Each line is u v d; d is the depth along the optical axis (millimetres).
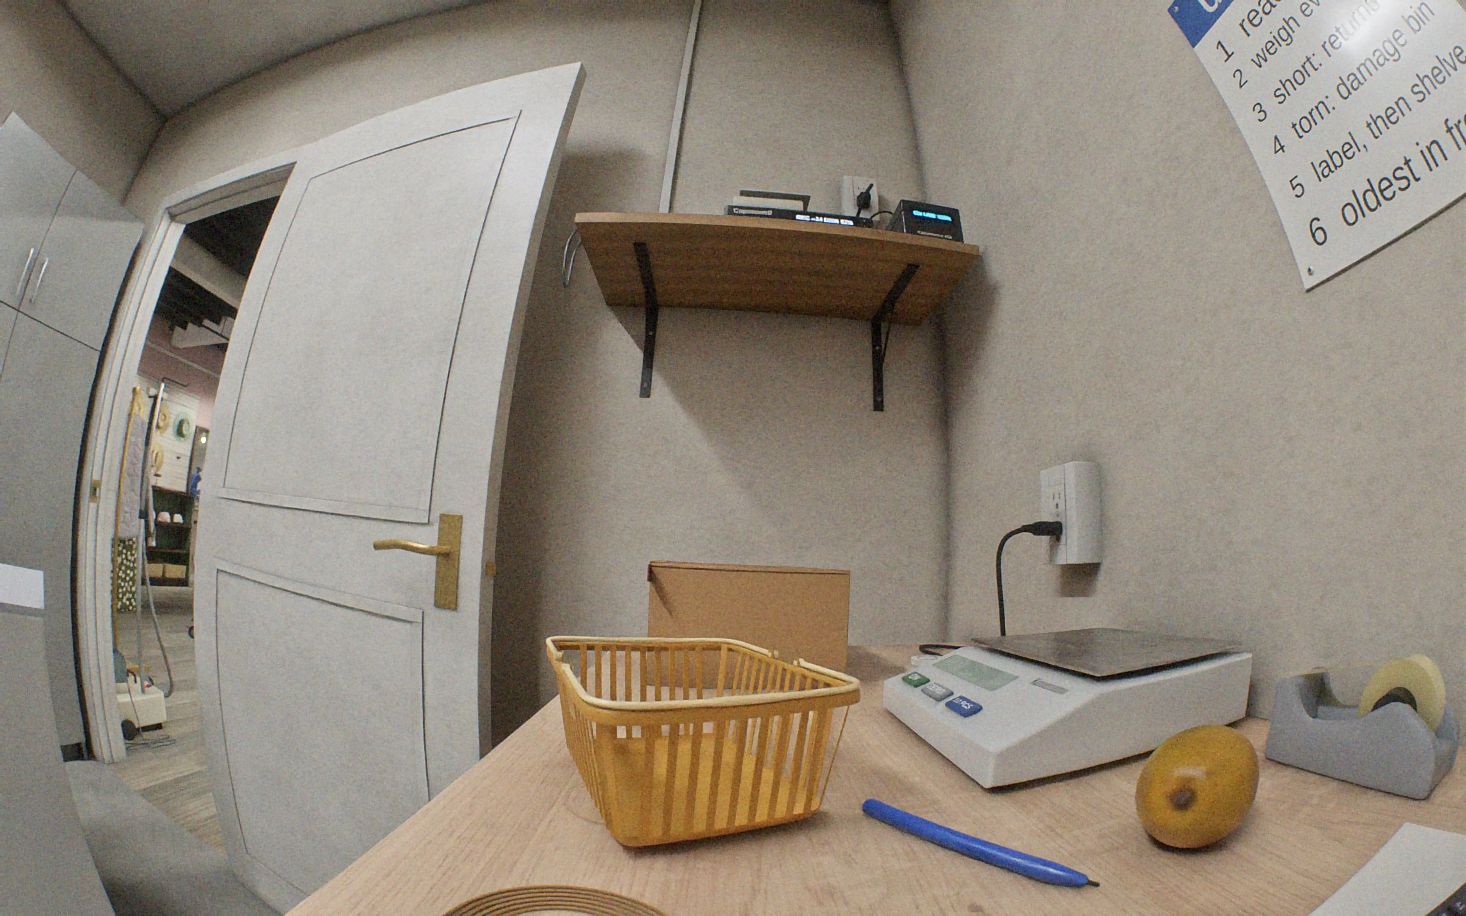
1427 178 101
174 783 901
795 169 1150
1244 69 252
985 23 747
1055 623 626
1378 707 122
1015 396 780
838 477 1023
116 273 926
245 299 951
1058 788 254
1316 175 214
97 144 796
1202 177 355
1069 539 560
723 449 1021
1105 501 549
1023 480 748
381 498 803
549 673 927
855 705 494
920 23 1073
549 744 336
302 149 1114
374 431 828
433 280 875
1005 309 809
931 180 1115
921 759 336
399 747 719
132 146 1023
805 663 303
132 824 567
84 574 826
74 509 861
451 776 704
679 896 171
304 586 784
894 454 1036
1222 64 277
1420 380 149
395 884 137
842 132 1181
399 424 825
